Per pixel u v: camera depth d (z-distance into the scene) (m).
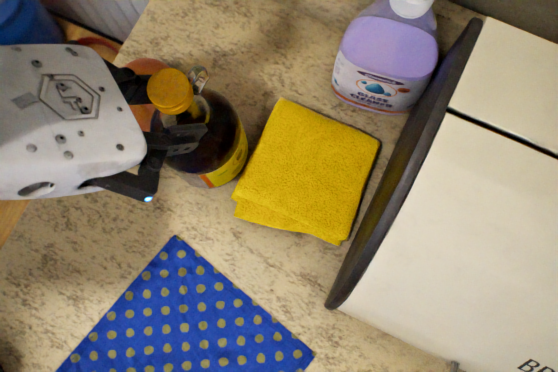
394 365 0.495
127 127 0.326
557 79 0.363
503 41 0.370
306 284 0.513
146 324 0.504
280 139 0.522
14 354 0.500
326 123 0.523
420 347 0.467
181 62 0.567
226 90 0.560
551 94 0.361
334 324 0.504
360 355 0.497
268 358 0.496
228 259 0.519
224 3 0.583
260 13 0.580
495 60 0.367
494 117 0.357
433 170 0.359
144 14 0.581
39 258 0.521
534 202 0.351
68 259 0.520
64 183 0.299
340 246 0.521
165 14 0.581
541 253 0.353
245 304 0.507
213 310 0.506
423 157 0.357
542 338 0.374
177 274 0.515
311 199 0.508
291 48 0.570
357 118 0.551
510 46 0.369
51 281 0.515
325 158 0.515
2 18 0.791
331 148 0.515
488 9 0.464
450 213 0.360
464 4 0.472
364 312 0.446
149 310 0.506
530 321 0.371
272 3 0.583
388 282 0.397
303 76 0.562
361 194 0.517
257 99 0.557
